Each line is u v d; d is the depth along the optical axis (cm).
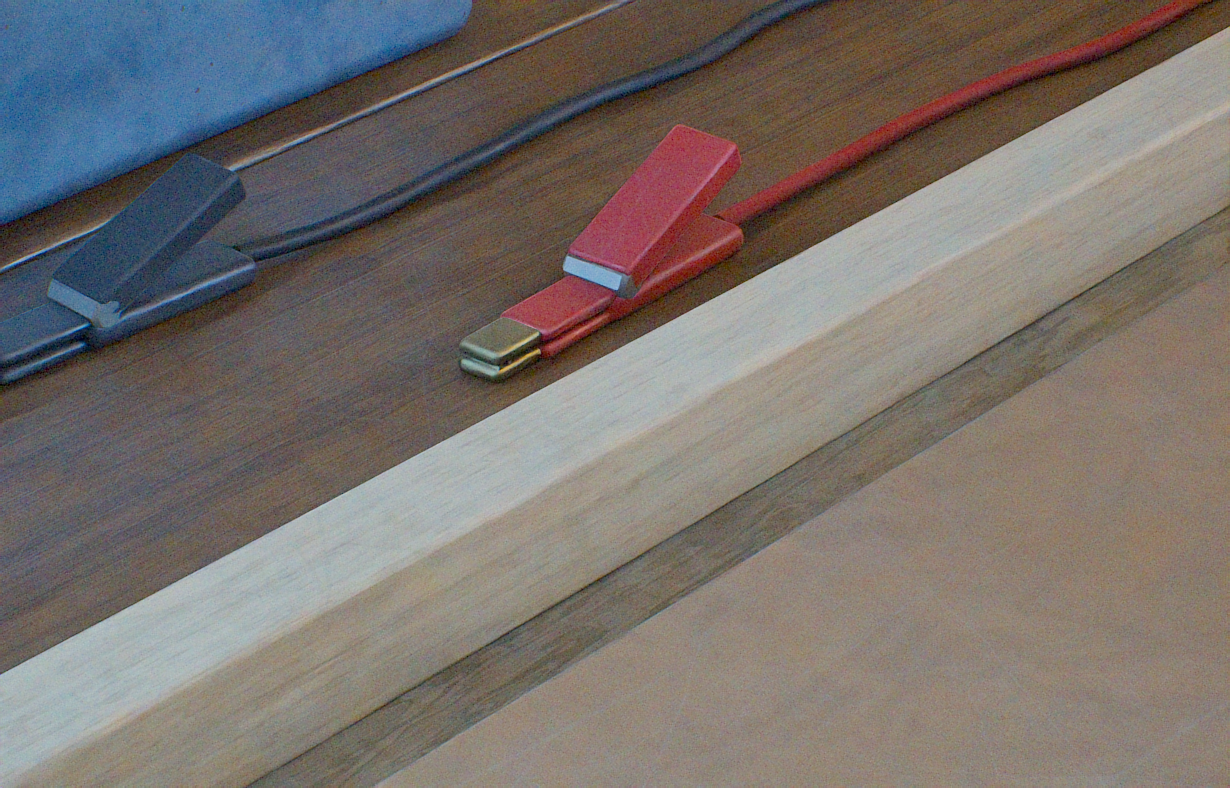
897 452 49.0
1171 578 43.6
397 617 42.7
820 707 40.9
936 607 42.8
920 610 42.7
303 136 60.3
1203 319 49.6
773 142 60.5
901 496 45.1
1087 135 53.5
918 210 51.1
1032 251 51.6
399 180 58.7
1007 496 45.2
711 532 47.0
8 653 46.1
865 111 61.7
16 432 51.1
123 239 53.6
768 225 57.7
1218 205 55.7
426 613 43.1
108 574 47.8
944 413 50.0
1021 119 61.6
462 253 56.5
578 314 53.7
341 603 41.7
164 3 57.3
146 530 48.9
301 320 54.3
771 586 43.1
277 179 58.6
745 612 42.6
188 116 58.7
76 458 50.5
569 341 53.7
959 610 42.8
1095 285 53.6
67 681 39.9
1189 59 56.2
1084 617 42.7
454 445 44.8
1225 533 44.5
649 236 54.5
